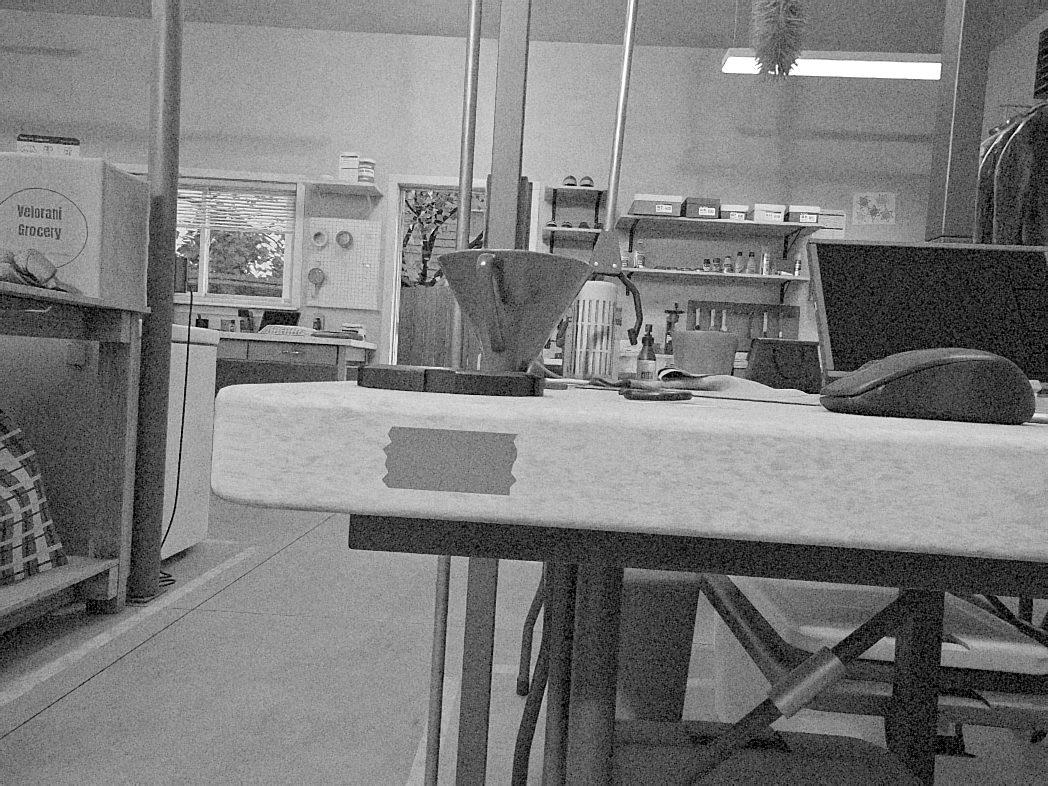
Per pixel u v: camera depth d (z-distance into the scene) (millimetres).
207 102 4622
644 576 1343
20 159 1711
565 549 283
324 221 4594
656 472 232
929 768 889
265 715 1393
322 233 4550
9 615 1621
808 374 2601
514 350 530
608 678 355
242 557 2468
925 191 4496
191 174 4621
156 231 1965
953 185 871
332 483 235
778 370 2593
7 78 4658
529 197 974
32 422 2051
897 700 913
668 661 1356
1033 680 978
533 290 515
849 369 673
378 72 4583
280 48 4599
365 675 1591
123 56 4631
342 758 1257
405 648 1754
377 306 4621
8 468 1698
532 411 234
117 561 1872
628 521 233
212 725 1347
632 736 783
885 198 4504
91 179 1711
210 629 1810
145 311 1891
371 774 1214
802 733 817
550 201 4570
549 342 4341
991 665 974
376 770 1226
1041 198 3245
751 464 231
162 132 1960
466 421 233
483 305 490
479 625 902
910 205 4501
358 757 1263
